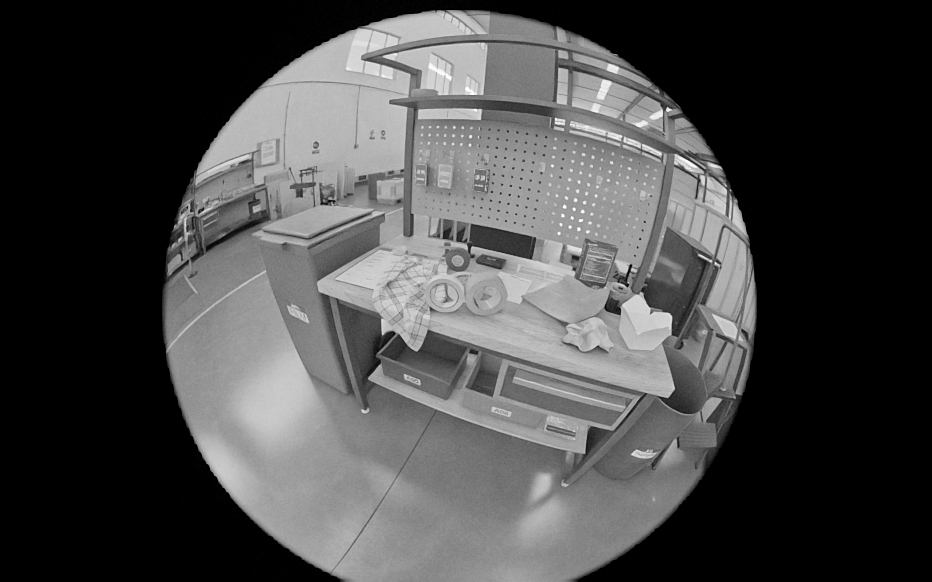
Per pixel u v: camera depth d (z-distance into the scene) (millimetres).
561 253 3347
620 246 934
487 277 714
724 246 1973
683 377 962
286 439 1071
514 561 690
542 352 654
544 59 782
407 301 775
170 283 2172
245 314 1875
